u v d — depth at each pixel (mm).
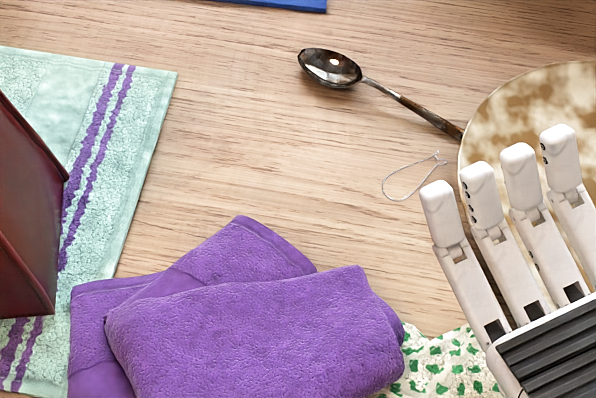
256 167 447
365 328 359
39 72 472
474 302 331
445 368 364
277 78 484
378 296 390
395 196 440
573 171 330
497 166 442
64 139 446
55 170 409
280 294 380
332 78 483
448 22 516
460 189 419
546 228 335
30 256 357
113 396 346
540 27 517
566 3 531
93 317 376
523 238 342
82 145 444
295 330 364
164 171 443
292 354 350
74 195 426
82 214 420
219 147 453
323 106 473
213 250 397
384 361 347
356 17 515
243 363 347
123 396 347
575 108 469
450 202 320
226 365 345
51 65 476
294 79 484
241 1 515
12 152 353
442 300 406
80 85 468
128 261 411
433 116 464
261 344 356
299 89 480
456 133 462
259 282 382
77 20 503
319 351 350
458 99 481
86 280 399
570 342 307
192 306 363
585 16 525
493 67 496
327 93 479
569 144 321
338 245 421
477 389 360
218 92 476
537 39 511
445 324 399
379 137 462
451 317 401
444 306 404
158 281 384
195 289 372
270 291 380
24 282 357
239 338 357
